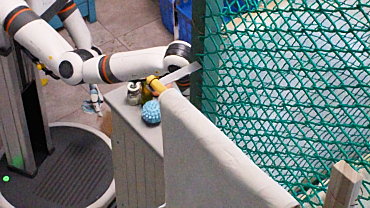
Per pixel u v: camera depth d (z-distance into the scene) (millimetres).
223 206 1336
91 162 2992
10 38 2475
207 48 1413
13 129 2756
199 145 1306
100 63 1881
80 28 2668
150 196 2379
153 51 1811
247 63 1610
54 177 2937
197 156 1343
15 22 1984
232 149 1266
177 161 1416
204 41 1394
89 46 2695
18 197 2869
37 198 2866
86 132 3107
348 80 1961
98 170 2966
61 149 3041
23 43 1989
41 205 2843
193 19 1391
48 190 2894
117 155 2461
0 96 2645
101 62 1879
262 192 1206
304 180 2254
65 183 2917
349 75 1921
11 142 2824
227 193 1287
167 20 3901
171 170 1457
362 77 2000
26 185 2910
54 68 1943
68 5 2638
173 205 1529
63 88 3658
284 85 1803
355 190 1101
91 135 3096
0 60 2501
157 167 2221
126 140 2332
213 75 1480
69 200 2859
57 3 2264
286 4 1618
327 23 1793
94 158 3007
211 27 1382
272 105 1259
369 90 2079
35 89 2787
